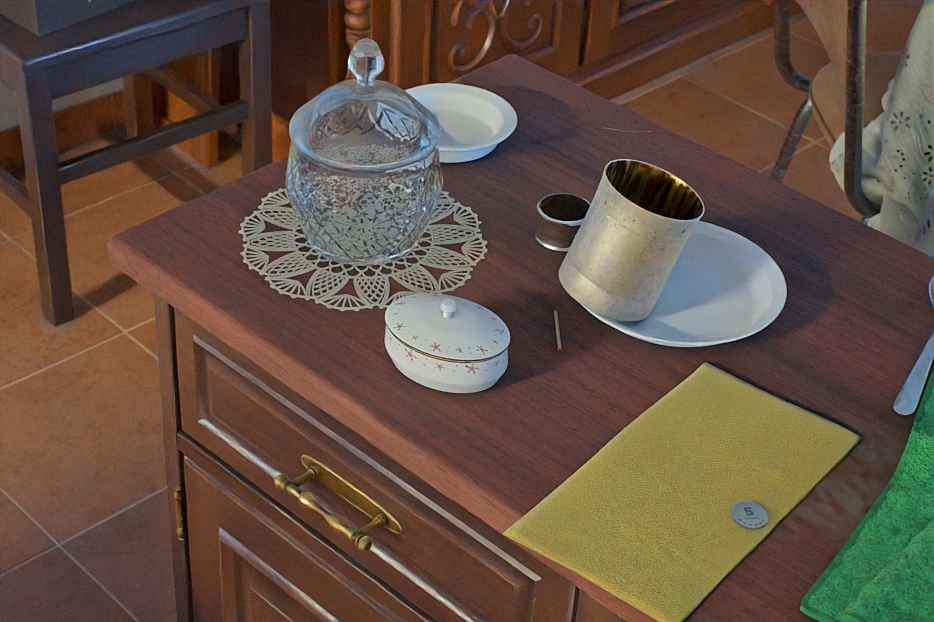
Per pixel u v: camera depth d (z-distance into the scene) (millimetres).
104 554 2248
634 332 1247
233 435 1392
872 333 1293
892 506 1129
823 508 1130
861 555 1090
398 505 1253
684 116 3276
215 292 1293
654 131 1524
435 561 1248
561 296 1312
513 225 1389
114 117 3106
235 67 3060
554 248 1357
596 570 1068
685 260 1360
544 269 1340
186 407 1426
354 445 1265
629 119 1539
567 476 1144
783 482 1146
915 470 1152
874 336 1290
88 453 2408
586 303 1266
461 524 1206
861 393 1233
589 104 1558
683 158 1489
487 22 2935
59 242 2560
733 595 1062
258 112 2701
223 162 3056
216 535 1483
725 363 1254
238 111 2685
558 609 1167
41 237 2543
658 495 1129
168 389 1435
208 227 1364
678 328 1285
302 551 1388
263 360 1253
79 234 2848
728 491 1136
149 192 2964
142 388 2530
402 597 1314
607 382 1228
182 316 1368
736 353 1264
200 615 1571
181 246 1340
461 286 1316
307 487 1341
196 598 1562
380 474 1260
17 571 2215
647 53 3332
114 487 2354
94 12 2467
